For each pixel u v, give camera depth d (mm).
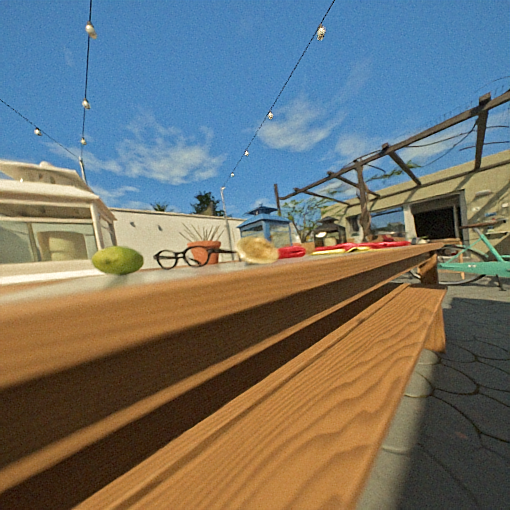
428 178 4422
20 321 57
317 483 169
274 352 403
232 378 328
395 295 793
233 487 171
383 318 539
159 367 122
